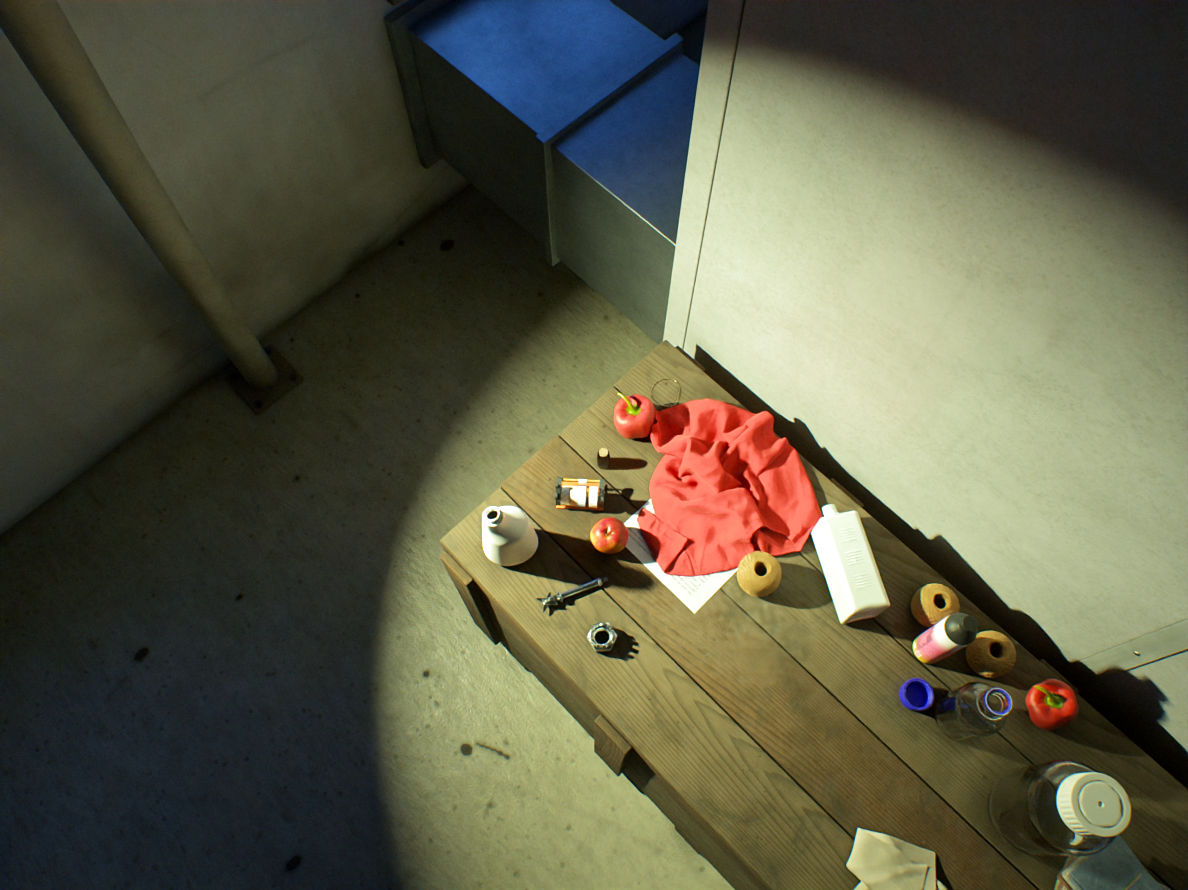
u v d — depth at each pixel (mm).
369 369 2615
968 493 1552
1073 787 1290
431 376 2605
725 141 1409
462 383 2595
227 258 2338
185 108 1946
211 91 1965
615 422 1757
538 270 2754
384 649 2285
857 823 1510
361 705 2228
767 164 1370
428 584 2354
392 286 2731
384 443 2519
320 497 2453
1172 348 1042
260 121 2117
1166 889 1431
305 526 2419
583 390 2585
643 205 1987
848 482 1849
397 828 2113
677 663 1626
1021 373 1258
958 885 1470
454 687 2246
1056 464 1330
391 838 2104
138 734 2200
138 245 2102
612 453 1788
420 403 2569
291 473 2482
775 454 1756
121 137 1570
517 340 2653
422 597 2340
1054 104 950
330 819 2121
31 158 1767
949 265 1224
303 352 2638
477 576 1686
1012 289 1168
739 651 1628
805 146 1281
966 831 1504
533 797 2141
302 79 2123
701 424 1789
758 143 1353
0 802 2135
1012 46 942
